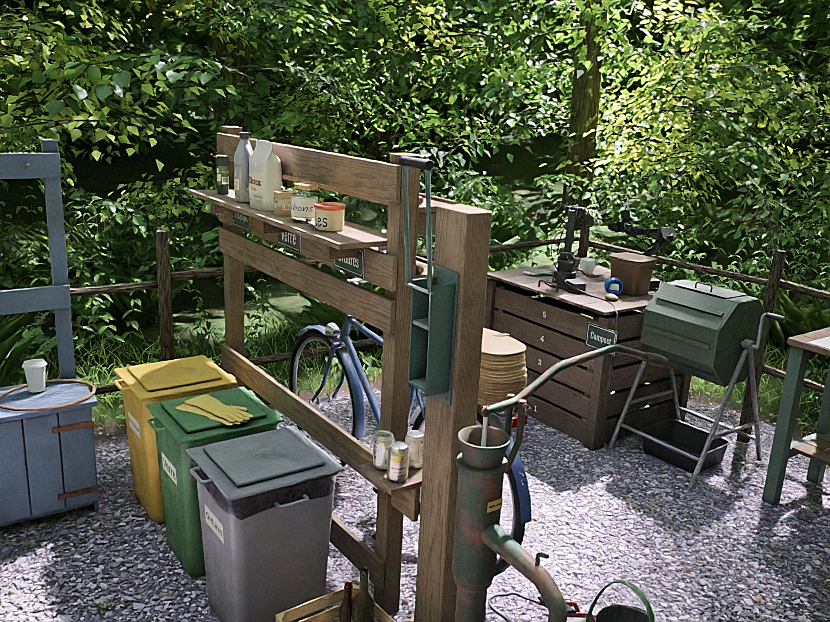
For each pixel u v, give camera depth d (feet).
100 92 12.758
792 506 12.101
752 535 11.256
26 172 10.112
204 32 53.227
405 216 6.897
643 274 13.978
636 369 13.916
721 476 13.041
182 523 9.483
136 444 10.796
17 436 10.015
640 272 13.904
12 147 19.412
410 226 7.876
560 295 13.857
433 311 6.962
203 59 14.193
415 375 7.400
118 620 8.848
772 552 10.800
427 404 7.658
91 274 19.806
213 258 23.351
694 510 11.832
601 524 11.376
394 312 8.032
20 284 18.083
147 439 10.344
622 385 13.794
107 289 11.463
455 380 7.237
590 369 13.602
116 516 10.928
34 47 28.599
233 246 11.238
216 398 10.008
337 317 17.562
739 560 10.646
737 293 12.607
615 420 13.934
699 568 10.338
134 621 8.821
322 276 9.124
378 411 11.073
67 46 19.067
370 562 9.007
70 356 11.082
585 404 13.800
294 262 9.682
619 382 13.721
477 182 25.862
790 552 10.896
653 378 14.288
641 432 13.337
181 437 8.980
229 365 11.941
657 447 13.429
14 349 14.159
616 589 9.870
